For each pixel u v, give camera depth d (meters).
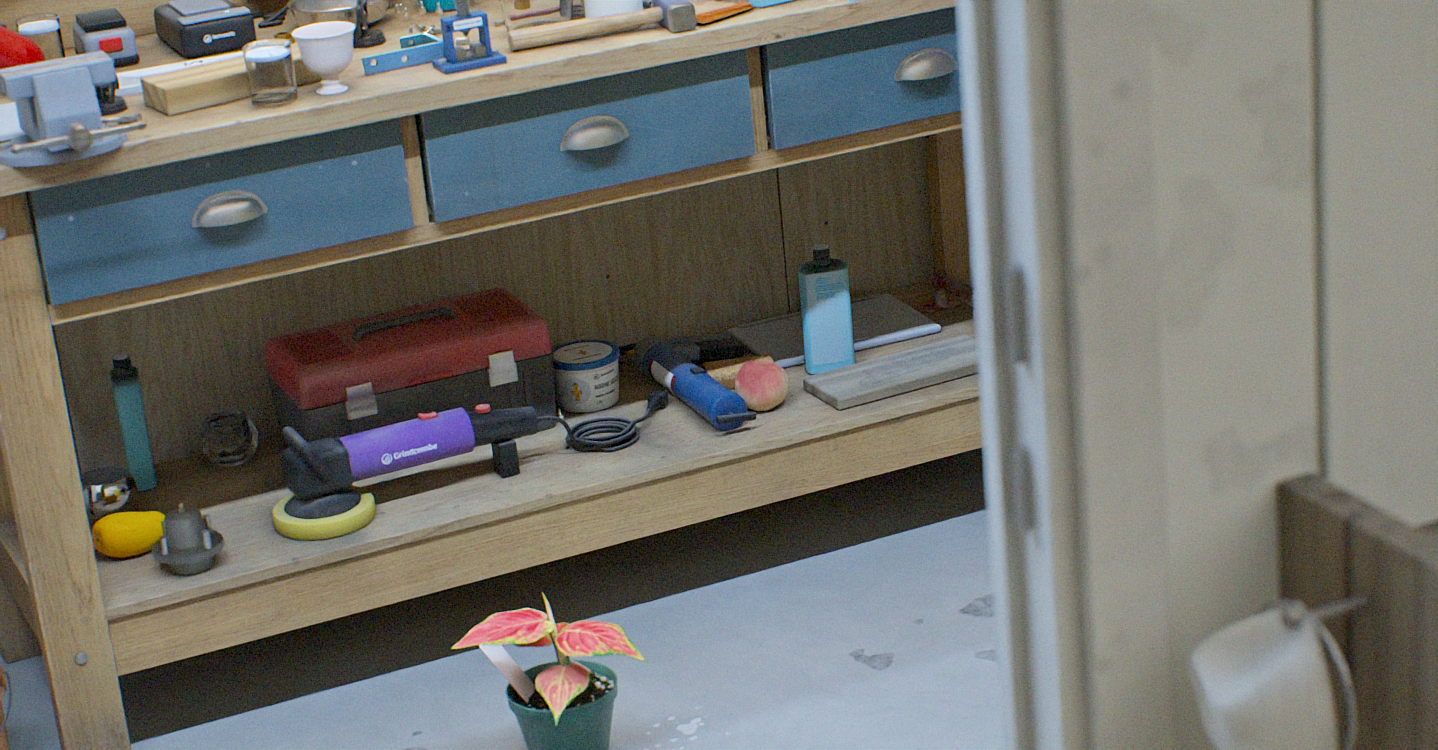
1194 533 2.294
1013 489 2.269
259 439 4.558
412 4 4.368
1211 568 2.313
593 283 4.794
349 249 4.000
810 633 4.321
